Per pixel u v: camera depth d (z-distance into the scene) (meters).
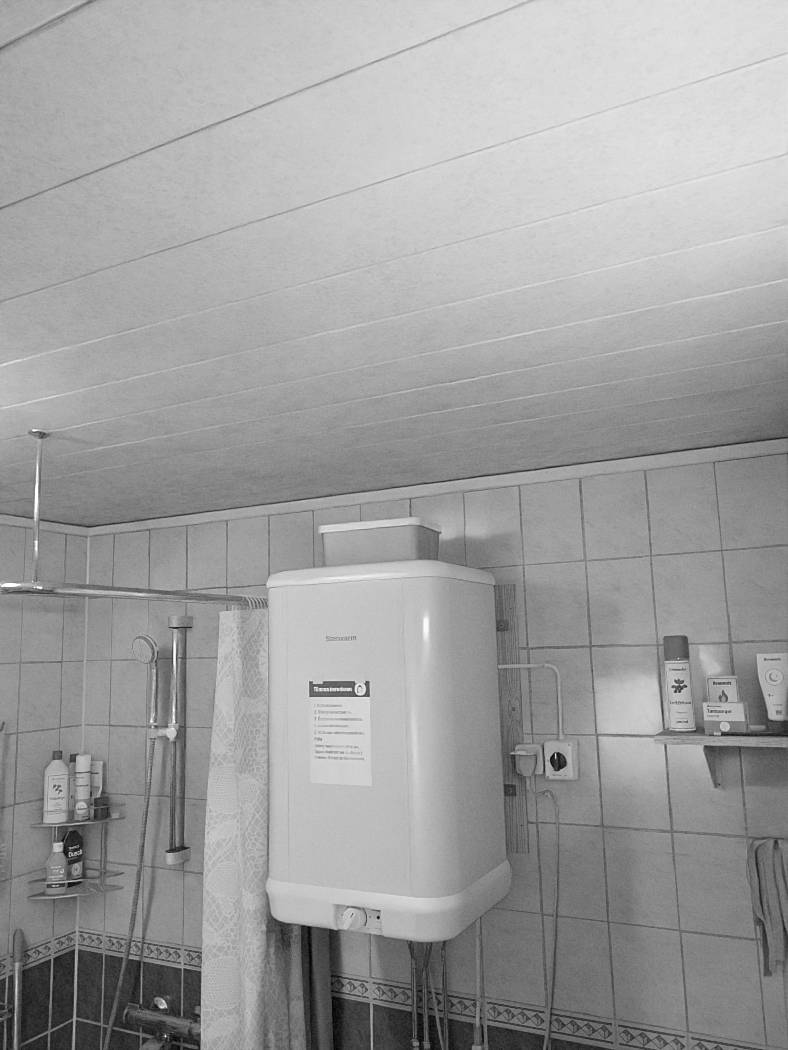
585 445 1.828
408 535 1.872
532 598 2.025
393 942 2.078
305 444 1.752
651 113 0.694
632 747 1.875
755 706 1.771
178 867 2.409
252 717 2.005
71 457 1.806
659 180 0.794
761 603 1.790
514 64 0.631
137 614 2.603
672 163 0.767
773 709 1.650
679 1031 1.760
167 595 1.837
